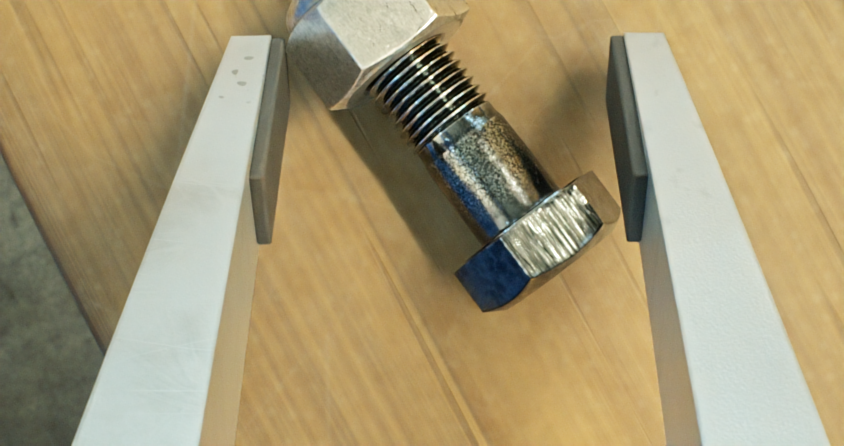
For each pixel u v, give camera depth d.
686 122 0.186
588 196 0.195
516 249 0.191
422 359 0.213
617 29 0.217
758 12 0.218
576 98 0.216
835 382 0.213
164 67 0.216
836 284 0.215
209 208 0.174
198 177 0.179
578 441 0.212
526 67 0.217
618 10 0.217
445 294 0.214
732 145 0.216
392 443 0.212
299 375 0.212
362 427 0.212
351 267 0.214
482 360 0.213
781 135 0.216
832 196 0.216
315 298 0.213
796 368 0.150
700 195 0.174
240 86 0.195
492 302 0.198
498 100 0.216
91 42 0.216
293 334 0.213
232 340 0.167
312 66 0.202
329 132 0.215
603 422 0.212
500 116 0.201
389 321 0.213
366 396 0.212
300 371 0.213
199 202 0.175
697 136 0.183
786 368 0.150
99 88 0.215
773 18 0.218
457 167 0.198
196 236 0.169
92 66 0.216
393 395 0.212
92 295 0.213
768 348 0.152
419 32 0.194
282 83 0.202
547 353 0.213
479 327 0.213
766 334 0.154
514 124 0.216
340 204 0.215
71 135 0.215
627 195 0.186
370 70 0.195
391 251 0.214
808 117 0.217
